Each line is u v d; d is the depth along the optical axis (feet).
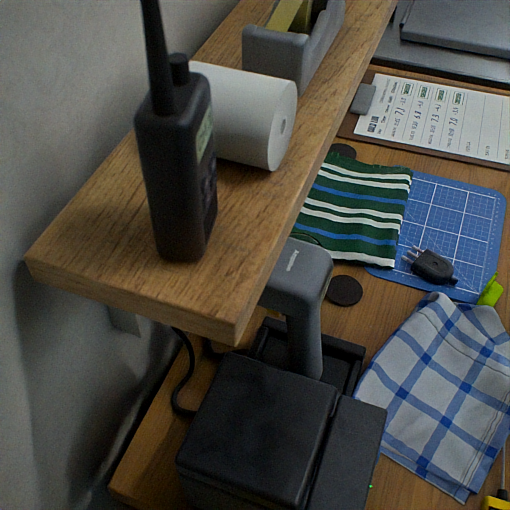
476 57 3.840
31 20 1.192
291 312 1.811
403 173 3.001
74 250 1.317
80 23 1.346
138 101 1.703
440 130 3.295
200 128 1.080
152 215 1.191
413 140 3.235
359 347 2.257
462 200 2.930
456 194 2.959
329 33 1.819
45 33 1.243
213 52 1.881
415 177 3.045
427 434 2.095
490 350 2.303
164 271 1.276
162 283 1.254
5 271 1.335
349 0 2.118
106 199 1.427
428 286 2.568
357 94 3.483
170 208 1.156
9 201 1.281
